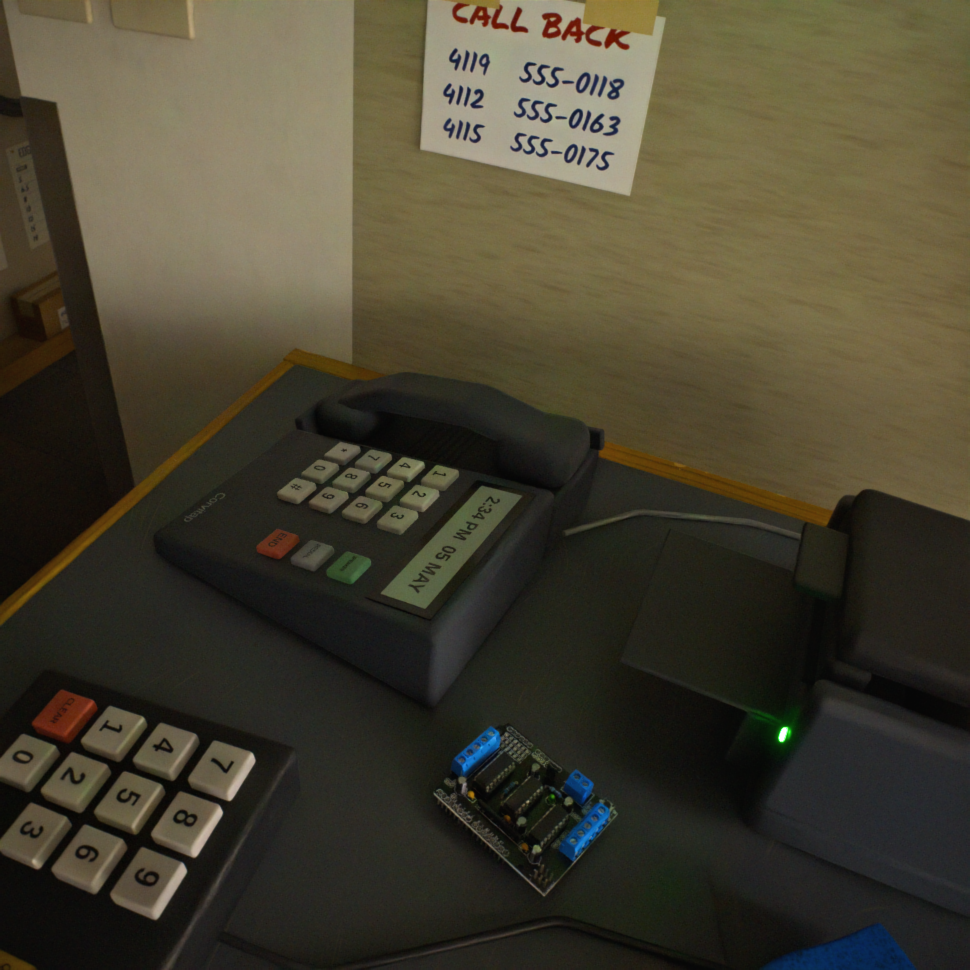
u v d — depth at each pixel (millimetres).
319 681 421
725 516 549
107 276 707
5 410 2101
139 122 603
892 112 416
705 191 477
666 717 421
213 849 314
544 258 541
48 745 347
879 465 531
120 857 311
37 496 1862
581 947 329
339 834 359
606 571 500
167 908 295
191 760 347
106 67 586
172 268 673
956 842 317
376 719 406
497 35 471
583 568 500
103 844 310
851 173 441
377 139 539
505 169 517
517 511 445
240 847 317
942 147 416
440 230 559
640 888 350
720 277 503
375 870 347
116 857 309
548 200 518
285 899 334
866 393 507
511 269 555
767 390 533
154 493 520
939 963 331
